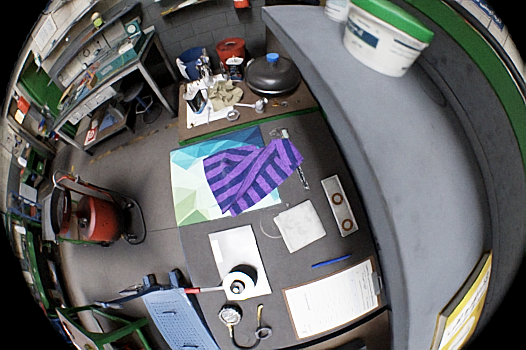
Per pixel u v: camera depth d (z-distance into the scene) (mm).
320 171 566
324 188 536
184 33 1400
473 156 107
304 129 628
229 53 1551
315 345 325
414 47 97
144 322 813
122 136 1687
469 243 70
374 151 110
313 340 364
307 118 648
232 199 516
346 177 556
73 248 1037
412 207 93
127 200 1379
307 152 593
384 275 419
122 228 1098
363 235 479
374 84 137
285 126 634
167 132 1673
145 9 903
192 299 955
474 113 110
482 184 92
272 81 620
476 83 88
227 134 623
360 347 255
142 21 1011
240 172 519
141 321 788
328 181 550
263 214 516
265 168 537
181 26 1303
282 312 391
